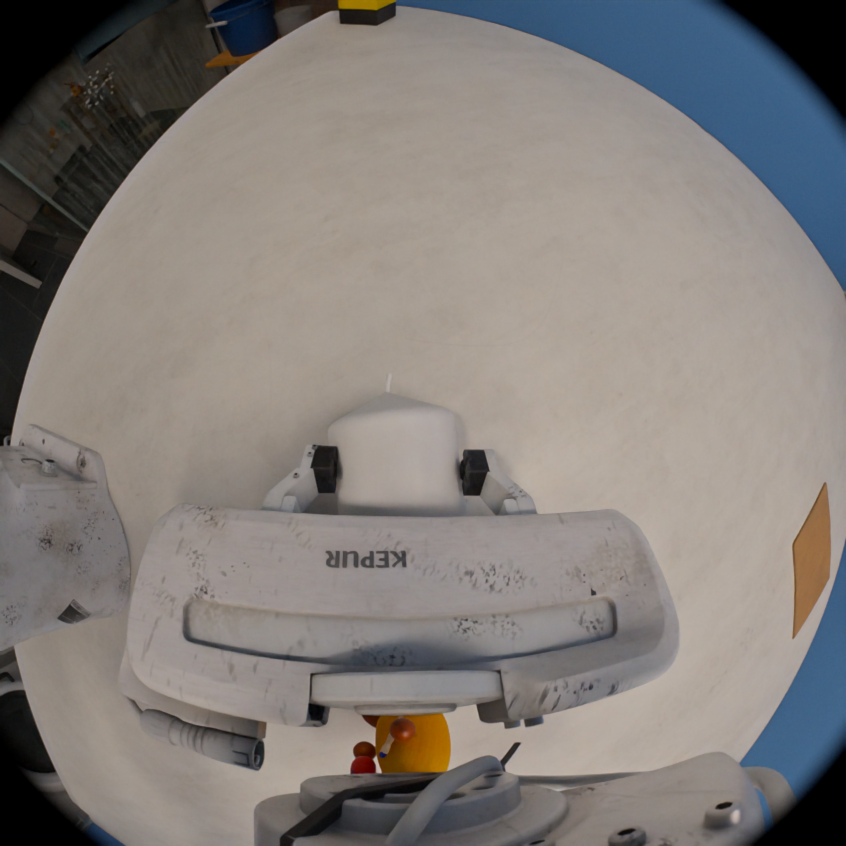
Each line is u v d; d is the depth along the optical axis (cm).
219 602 8.5
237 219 22.0
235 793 18.4
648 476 23.1
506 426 22.5
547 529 11.7
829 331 28.1
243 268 21.8
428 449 15.4
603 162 25.0
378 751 15.7
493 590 9.8
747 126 21.7
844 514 26.5
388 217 22.8
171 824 16.0
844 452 27.0
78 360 20.2
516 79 25.3
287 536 10.6
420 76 24.4
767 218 28.0
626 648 7.8
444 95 24.3
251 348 21.5
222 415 21.1
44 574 11.3
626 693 22.0
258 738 6.5
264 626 8.4
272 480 21.2
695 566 23.1
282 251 22.1
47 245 85.1
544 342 23.0
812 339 27.1
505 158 24.0
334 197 22.6
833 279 30.3
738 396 24.5
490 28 26.5
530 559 10.8
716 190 26.8
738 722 22.9
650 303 24.1
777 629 24.0
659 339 23.9
